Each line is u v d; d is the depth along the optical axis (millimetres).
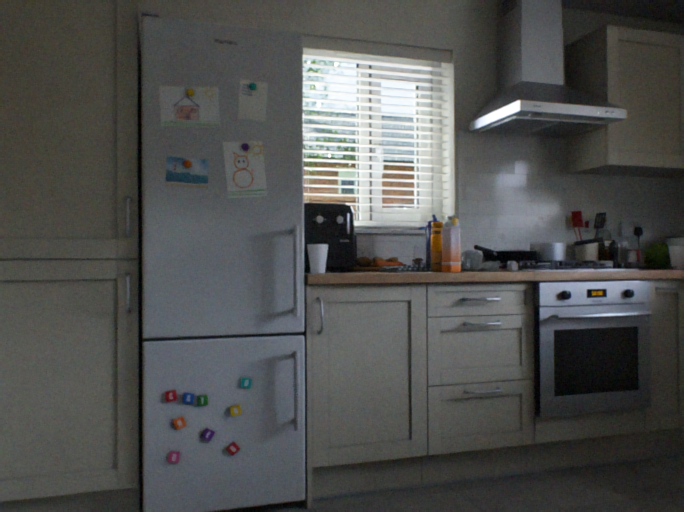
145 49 2178
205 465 2226
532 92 2923
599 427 2783
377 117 3263
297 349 2333
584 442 2835
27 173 2096
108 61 2178
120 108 2181
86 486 2135
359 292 2444
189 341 2215
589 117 2927
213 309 2240
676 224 3653
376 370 2470
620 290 2774
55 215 2121
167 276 2193
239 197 2272
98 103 2167
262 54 2304
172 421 2193
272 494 2299
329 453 2400
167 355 2190
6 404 2070
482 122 3100
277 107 2319
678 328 2927
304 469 2338
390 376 2488
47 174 2115
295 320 2332
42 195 2110
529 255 2999
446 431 2561
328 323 2412
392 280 2444
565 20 3440
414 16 3162
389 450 2476
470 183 3242
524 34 3077
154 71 2186
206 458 2227
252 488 2276
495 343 2635
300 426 2333
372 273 2422
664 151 3233
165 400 2186
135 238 2192
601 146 3160
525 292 2678
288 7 2963
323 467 2459
